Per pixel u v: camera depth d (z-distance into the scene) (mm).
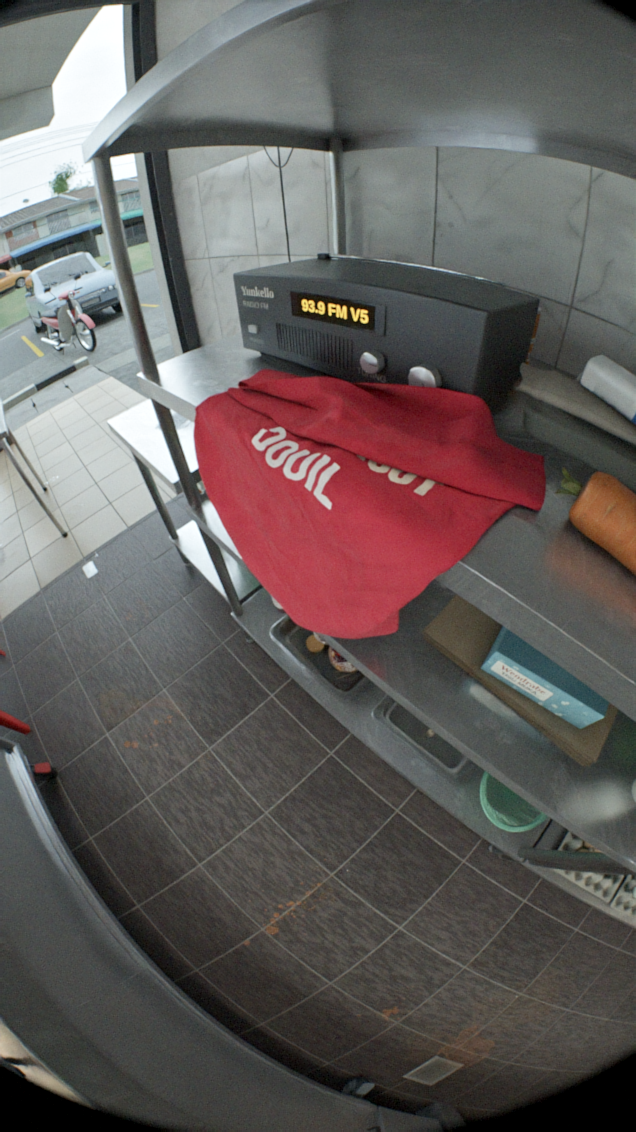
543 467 331
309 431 371
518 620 257
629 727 421
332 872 823
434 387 358
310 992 513
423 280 375
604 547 258
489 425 344
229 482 497
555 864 507
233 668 1323
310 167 603
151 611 1505
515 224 435
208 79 170
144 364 562
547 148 276
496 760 440
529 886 680
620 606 231
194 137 355
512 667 467
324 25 83
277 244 846
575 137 209
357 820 937
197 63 109
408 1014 410
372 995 489
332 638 603
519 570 265
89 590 1591
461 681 532
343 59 146
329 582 416
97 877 758
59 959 291
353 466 349
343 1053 296
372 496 321
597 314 437
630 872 284
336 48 124
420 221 557
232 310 1178
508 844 669
